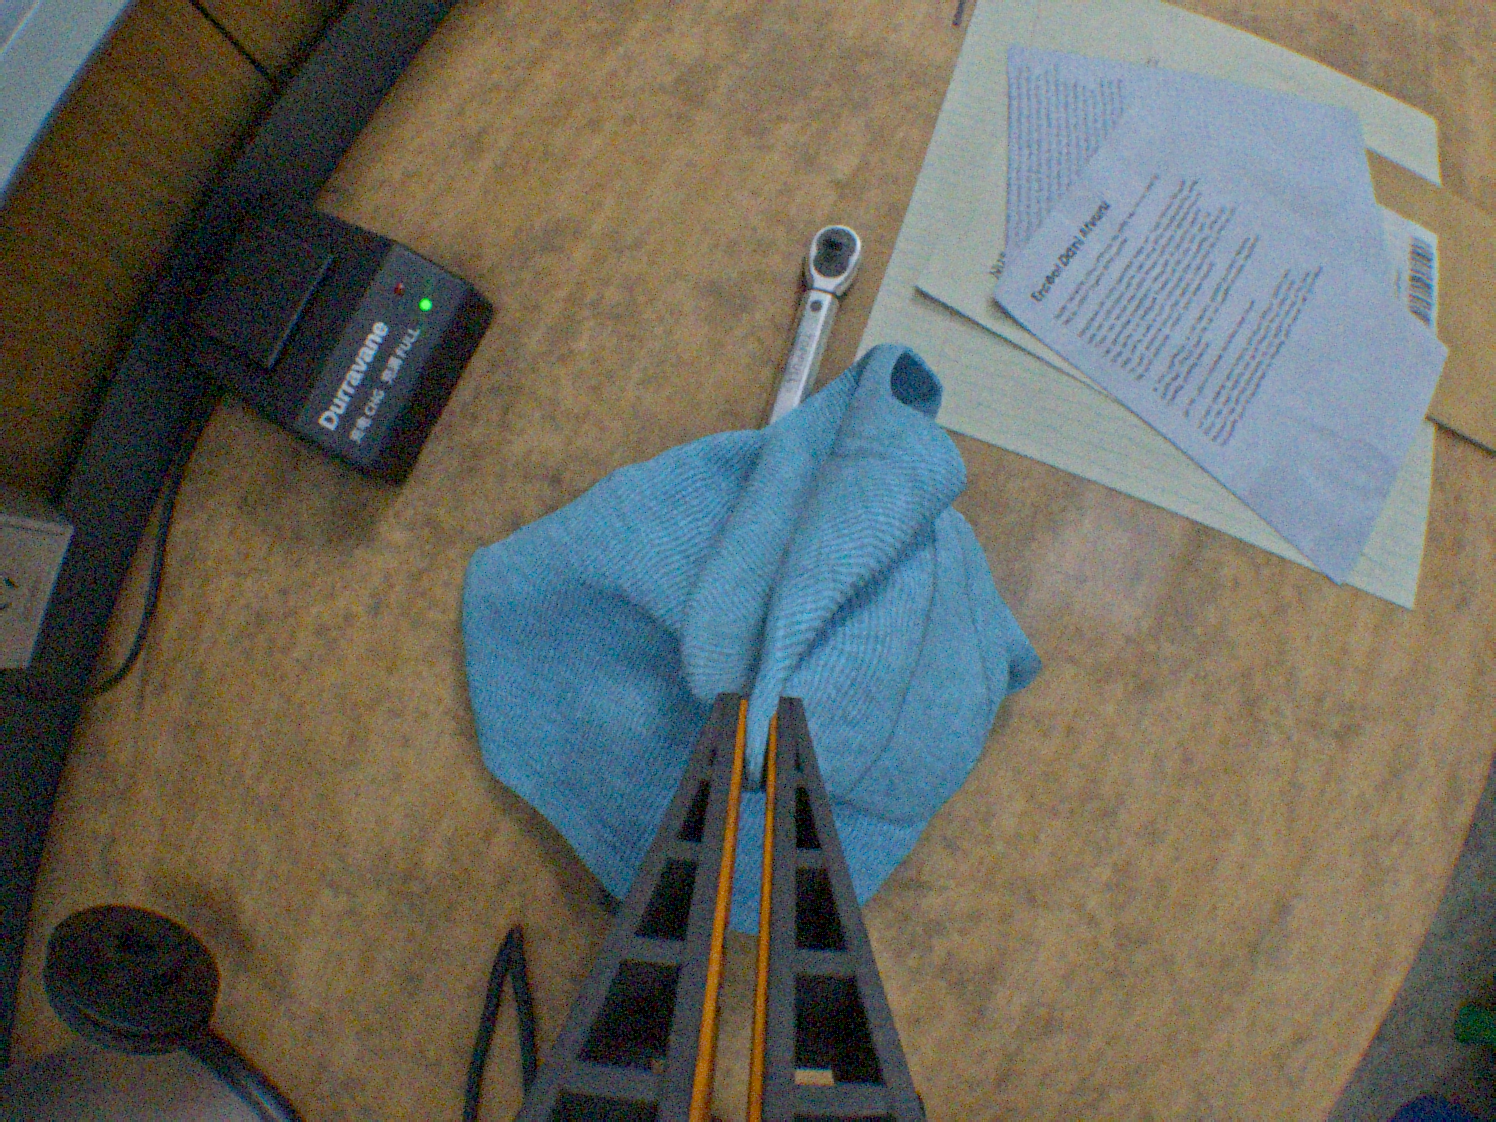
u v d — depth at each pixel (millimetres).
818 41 347
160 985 206
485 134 363
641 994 65
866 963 63
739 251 326
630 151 346
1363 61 305
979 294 304
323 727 305
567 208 344
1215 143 302
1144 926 242
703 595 176
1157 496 277
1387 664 246
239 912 291
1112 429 285
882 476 156
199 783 308
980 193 315
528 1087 252
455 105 371
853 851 233
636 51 361
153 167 282
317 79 334
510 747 276
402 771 296
